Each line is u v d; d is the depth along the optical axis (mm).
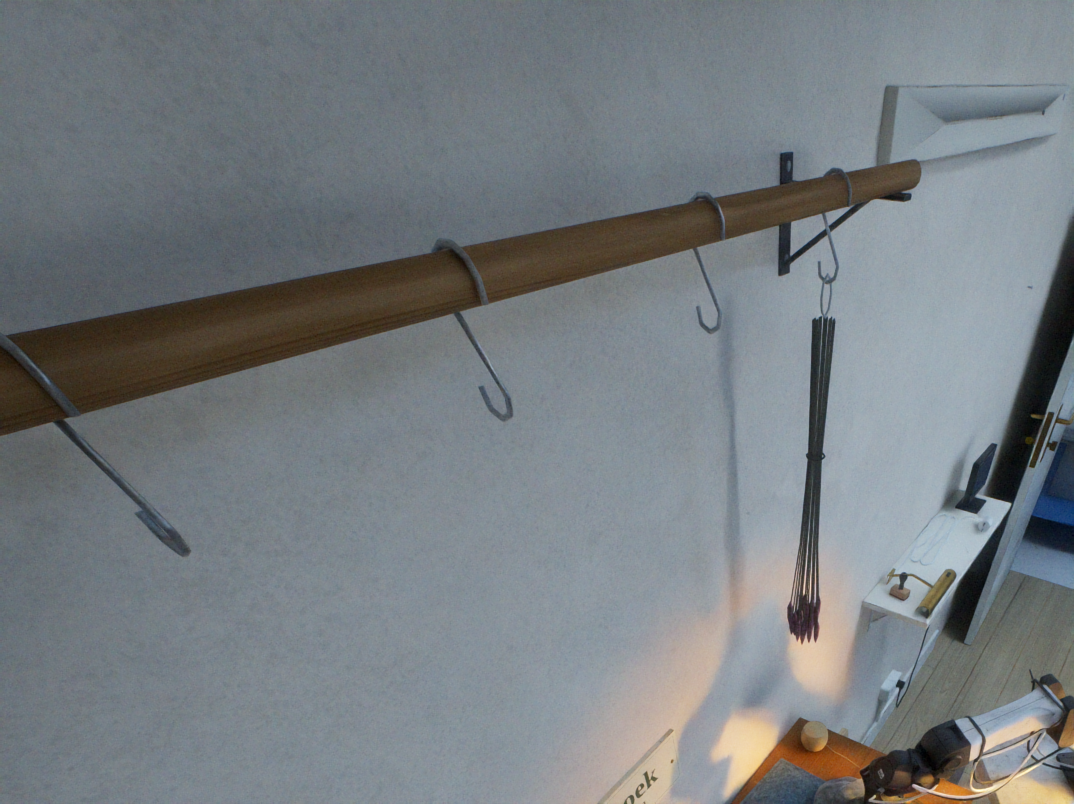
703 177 537
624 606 698
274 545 370
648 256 359
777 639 1153
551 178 422
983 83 930
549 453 518
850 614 1509
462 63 350
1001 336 1652
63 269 259
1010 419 2267
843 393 959
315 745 445
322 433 367
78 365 187
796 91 592
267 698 403
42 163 244
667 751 929
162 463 311
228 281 304
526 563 546
